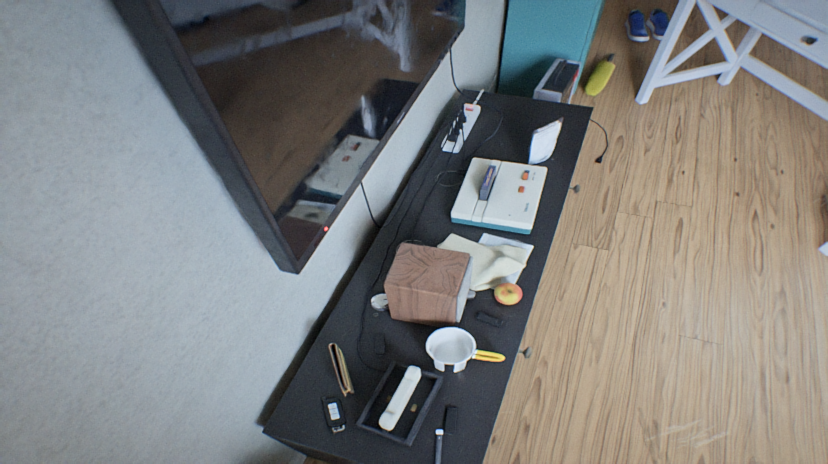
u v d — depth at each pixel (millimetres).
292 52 607
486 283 1252
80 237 531
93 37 475
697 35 2854
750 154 2221
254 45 536
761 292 1776
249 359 982
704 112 2417
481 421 1049
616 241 1945
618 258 1894
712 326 1700
